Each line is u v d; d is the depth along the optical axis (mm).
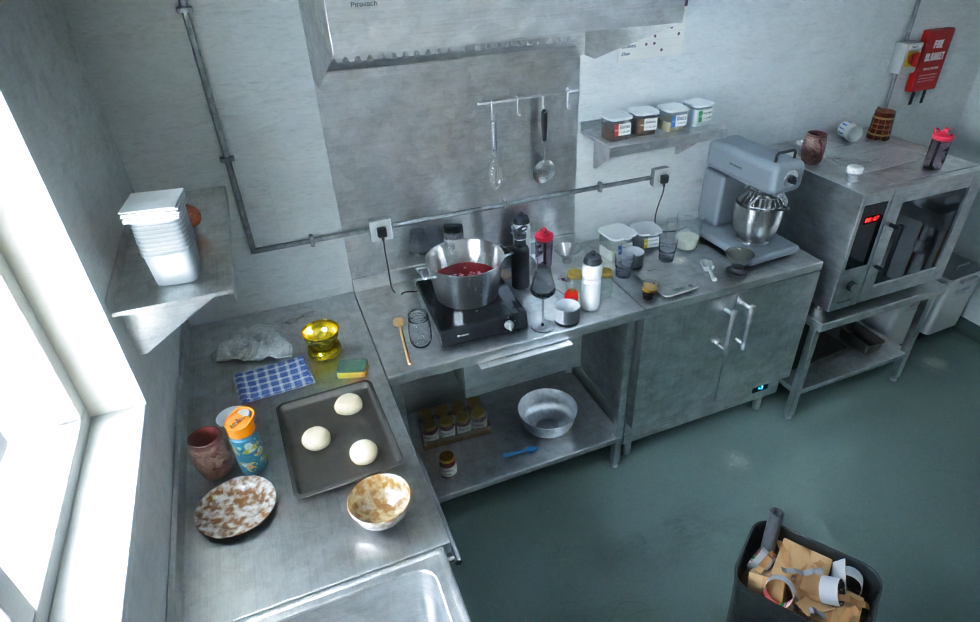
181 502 1596
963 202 2753
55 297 1355
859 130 2988
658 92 2610
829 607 1840
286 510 1613
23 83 1264
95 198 1568
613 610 2319
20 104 1219
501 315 2222
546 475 2866
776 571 1921
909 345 3240
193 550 1516
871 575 1900
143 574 1249
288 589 1427
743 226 2645
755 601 1859
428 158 2353
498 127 2401
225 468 1693
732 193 2778
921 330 3647
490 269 2369
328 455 1767
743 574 2105
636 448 3000
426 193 2423
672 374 2655
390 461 1745
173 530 1494
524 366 2291
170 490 1585
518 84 2344
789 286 2663
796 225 2823
